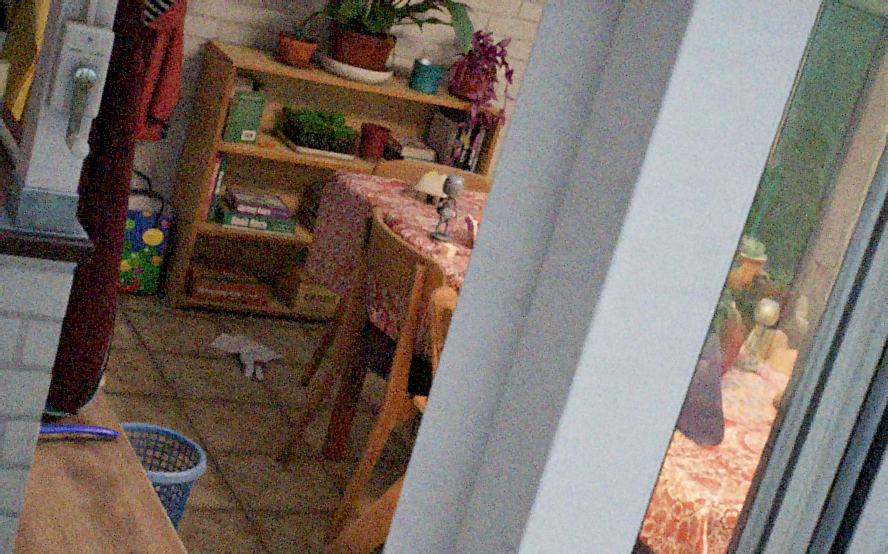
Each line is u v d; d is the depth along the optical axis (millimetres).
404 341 3847
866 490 1058
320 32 5396
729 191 884
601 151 891
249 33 5287
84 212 2382
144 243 5207
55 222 2041
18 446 2138
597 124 898
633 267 876
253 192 5424
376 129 5511
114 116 2349
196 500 3964
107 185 2363
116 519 2821
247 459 4279
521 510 922
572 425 900
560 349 905
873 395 1055
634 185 858
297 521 4010
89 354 2417
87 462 3002
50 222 2038
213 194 5210
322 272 4494
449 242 4113
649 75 858
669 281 890
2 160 2308
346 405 4373
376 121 5609
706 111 857
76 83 1932
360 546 3743
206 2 5183
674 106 846
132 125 2363
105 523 2796
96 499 2872
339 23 5373
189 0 5155
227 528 3867
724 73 852
